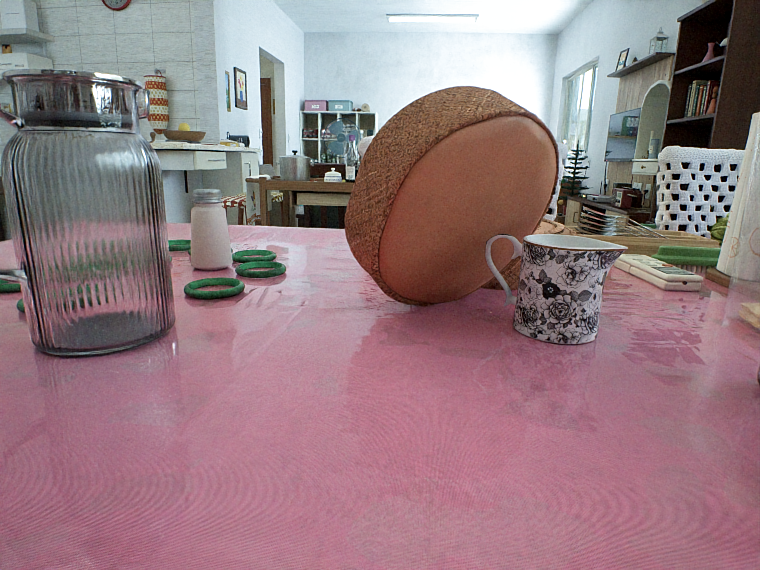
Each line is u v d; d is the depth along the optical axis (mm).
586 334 408
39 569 170
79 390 306
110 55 3346
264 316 461
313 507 210
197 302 499
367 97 7286
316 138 7216
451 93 402
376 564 180
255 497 215
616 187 3761
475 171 405
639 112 3715
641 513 209
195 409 288
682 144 2961
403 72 7135
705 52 2805
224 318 452
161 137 3473
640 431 276
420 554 185
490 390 323
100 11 3269
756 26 2268
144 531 192
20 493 209
